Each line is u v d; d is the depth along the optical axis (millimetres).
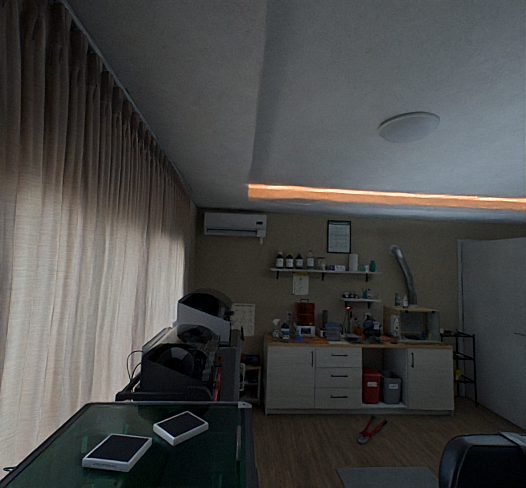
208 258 4010
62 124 827
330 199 3709
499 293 3626
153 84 1251
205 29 950
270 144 2317
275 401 3348
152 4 870
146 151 1589
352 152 2415
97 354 1125
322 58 1347
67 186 887
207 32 962
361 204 3566
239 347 1609
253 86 1240
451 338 4154
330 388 3403
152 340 1687
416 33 1194
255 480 623
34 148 763
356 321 4080
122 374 1400
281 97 1668
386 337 3756
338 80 1499
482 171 2758
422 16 1117
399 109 1748
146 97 1352
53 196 807
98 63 1031
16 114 659
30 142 722
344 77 1474
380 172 2881
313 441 2878
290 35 1221
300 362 3403
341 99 1666
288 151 2445
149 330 1760
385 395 3525
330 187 3480
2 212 648
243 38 981
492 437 674
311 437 2945
